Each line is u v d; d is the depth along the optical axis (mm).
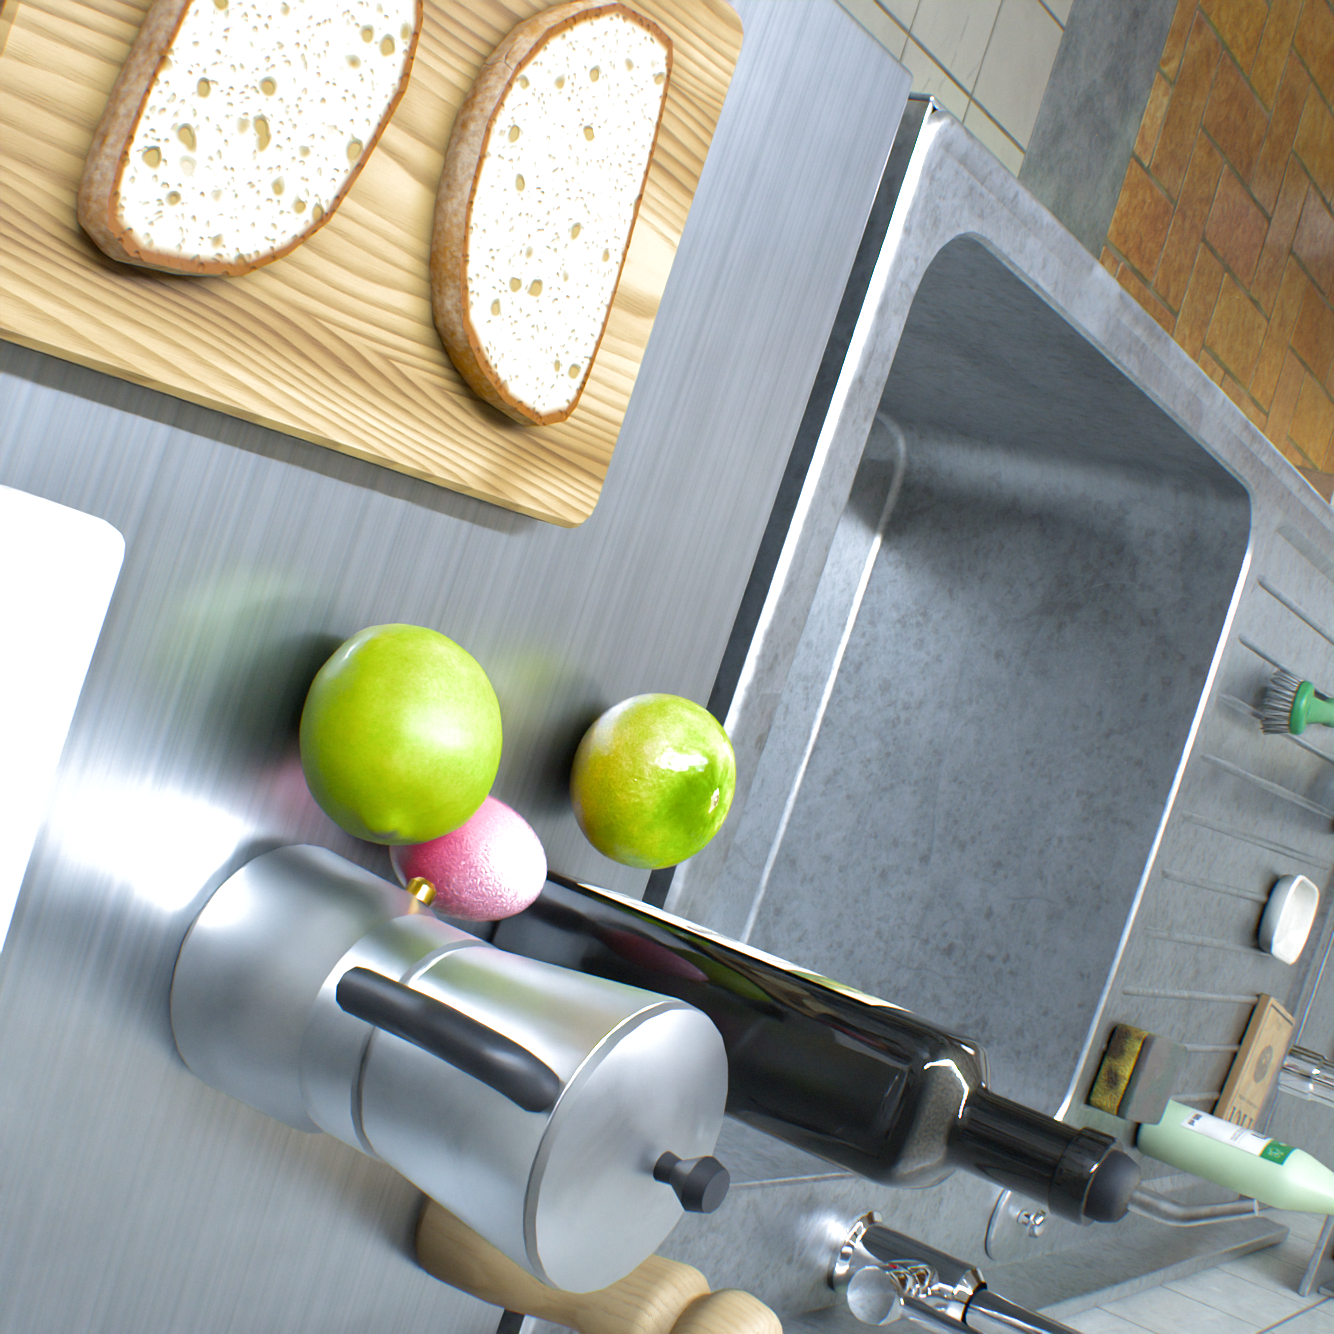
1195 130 3352
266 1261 714
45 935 589
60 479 550
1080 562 1444
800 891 1509
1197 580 1399
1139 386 1150
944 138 888
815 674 1505
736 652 879
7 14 472
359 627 667
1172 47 3193
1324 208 3992
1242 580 1385
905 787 1482
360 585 662
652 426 770
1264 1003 1735
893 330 899
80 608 490
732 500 829
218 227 529
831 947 1490
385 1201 763
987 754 1455
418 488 672
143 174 504
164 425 576
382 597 672
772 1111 692
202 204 522
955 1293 1087
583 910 751
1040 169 2921
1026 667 1452
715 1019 712
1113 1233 1566
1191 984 1565
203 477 593
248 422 596
